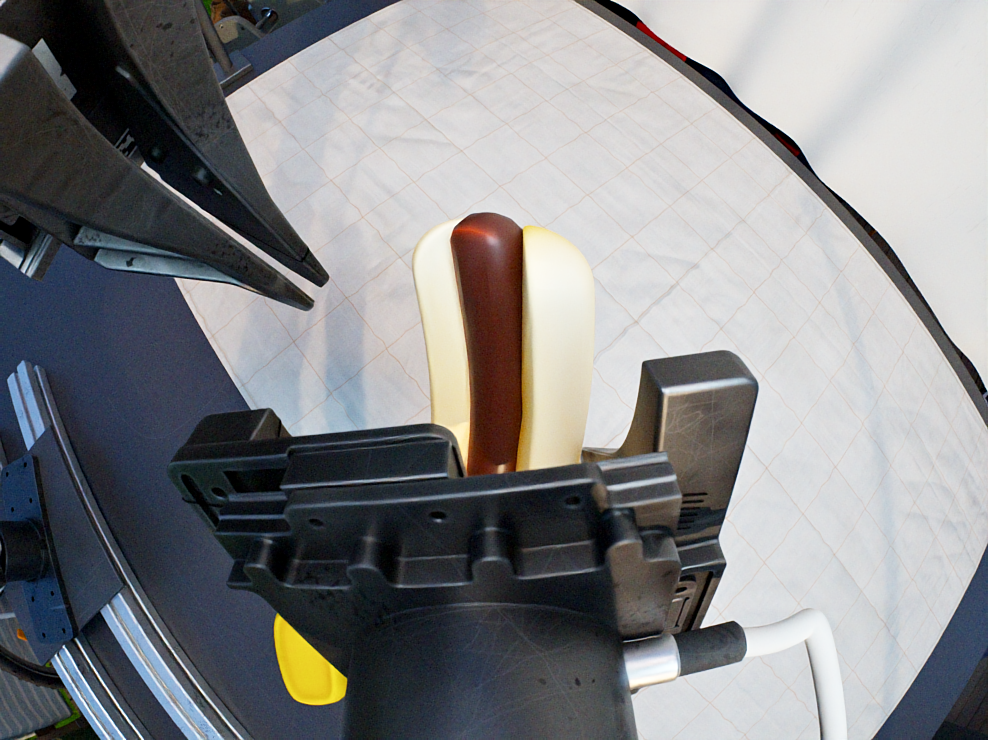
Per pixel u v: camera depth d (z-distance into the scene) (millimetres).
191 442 84
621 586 71
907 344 480
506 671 63
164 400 420
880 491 427
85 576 321
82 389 416
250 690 348
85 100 72
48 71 53
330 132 515
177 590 369
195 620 362
